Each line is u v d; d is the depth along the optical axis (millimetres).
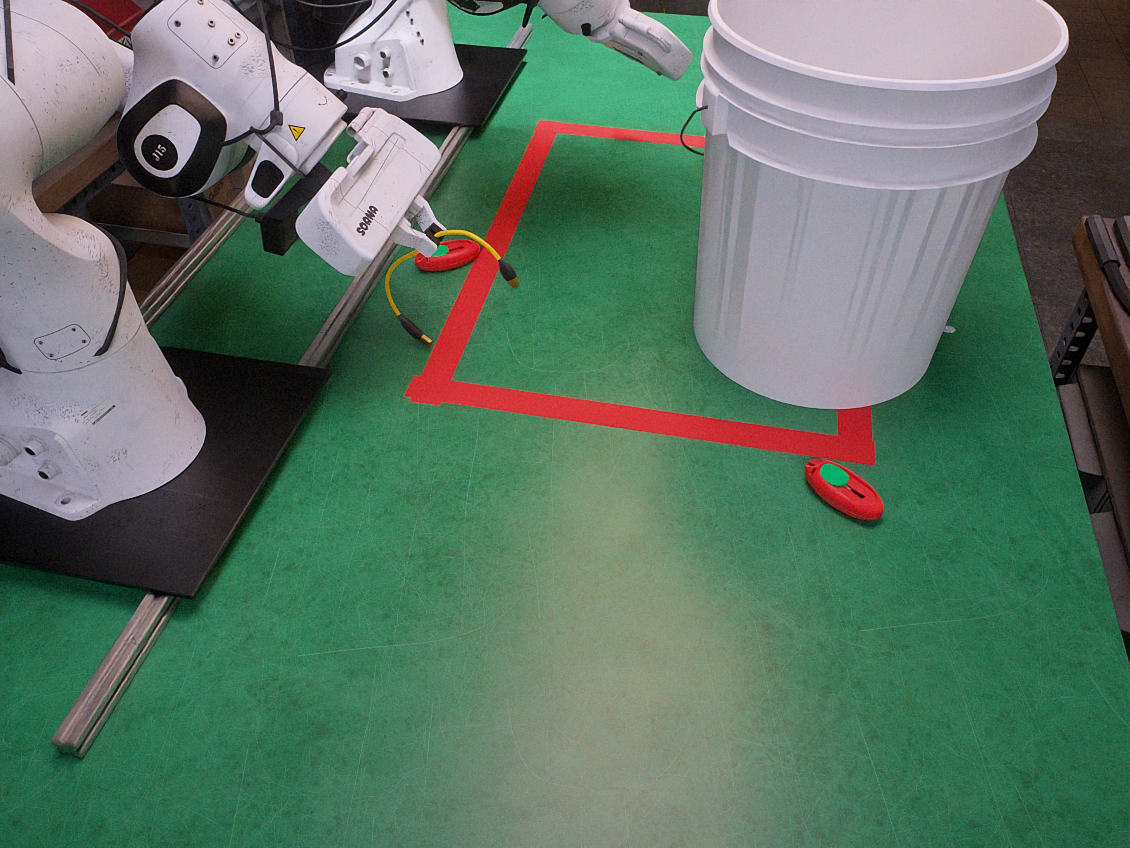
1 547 784
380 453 901
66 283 693
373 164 884
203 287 1107
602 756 673
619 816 641
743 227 851
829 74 703
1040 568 796
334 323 1026
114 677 699
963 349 1015
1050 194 2957
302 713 699
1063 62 3720
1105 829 633
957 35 901
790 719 694
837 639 745
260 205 837
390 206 871
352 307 1044
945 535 823
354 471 883
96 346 738
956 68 916
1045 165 3097
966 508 846
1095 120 3340
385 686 715
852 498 831
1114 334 1009
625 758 672
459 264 1127
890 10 926
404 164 909
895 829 634
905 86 690
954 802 647
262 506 851
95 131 701
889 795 651
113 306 739
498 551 812
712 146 858
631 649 739
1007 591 778
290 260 1148
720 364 983
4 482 827
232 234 1193
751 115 765
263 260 1149
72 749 666
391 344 1025
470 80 1476
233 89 804
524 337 1034
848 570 795
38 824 639
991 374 984
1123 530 1032
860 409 944
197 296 1093
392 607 769
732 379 977
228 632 752
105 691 691
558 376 984
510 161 1333
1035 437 914
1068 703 702
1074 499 854
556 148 1362
